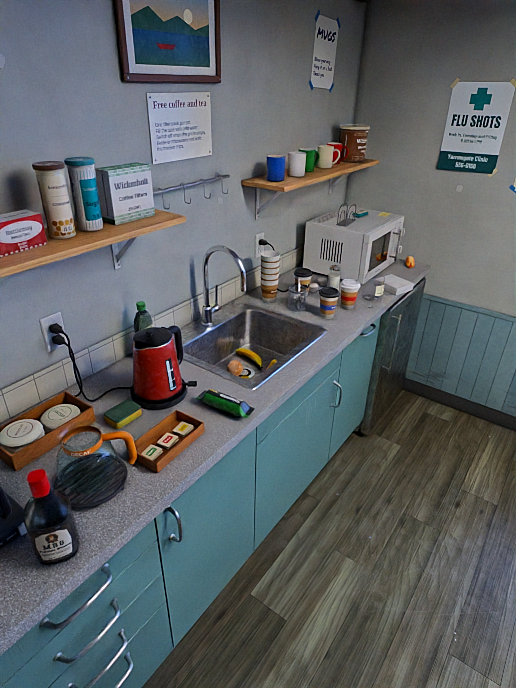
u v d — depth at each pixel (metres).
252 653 1.664
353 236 2.225
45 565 0.972
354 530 2.126
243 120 1.830
